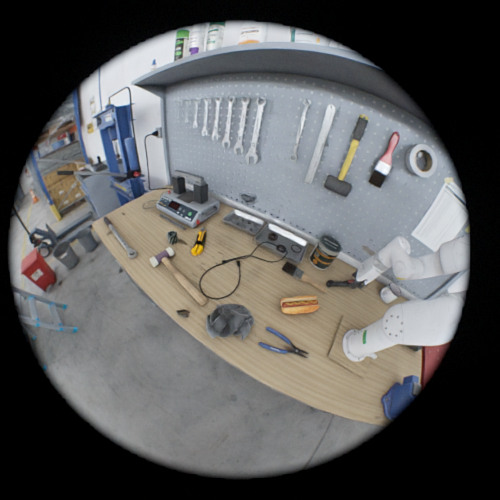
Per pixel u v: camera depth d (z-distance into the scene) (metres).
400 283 0.572
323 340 0.460
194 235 0.760
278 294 0.582
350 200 0.551
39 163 1.444
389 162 0.354
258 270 0.653
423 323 0.157
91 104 1.116
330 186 0.513
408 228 0.441
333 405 0.299
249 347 0.436
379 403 0.267
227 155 0.746
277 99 0.455
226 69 0.402
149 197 0.991
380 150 0.370
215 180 0.893
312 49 0.164
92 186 1.113
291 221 0.783
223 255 0.690
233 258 0.677
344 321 0.499
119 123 0.704
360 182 0.485
